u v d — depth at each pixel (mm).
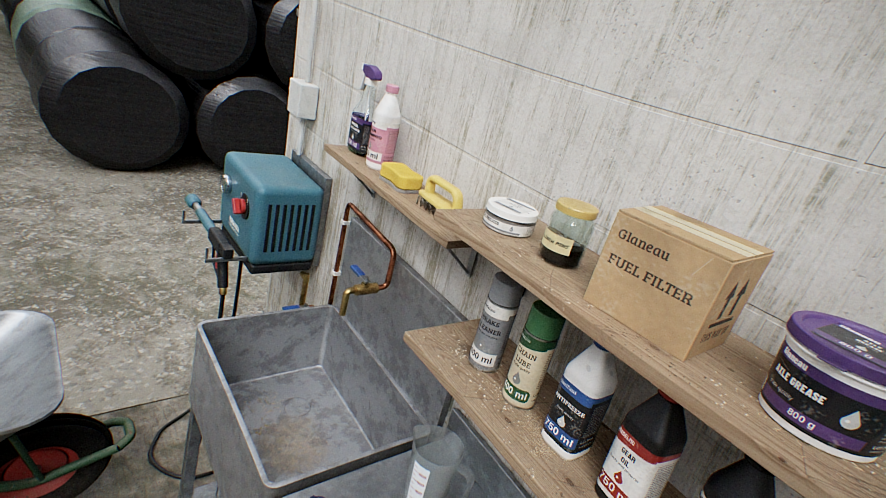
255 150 6765
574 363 889
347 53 1790
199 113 6332
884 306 715
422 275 1512
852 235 734
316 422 1739
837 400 593
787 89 782
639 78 951
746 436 610
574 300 809
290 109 2007
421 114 1475
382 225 1676
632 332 759
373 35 1652
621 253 766
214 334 1688
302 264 2000
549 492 851
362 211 1775
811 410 611
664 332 731
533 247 974
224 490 1435
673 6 903
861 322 733
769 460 595
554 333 949
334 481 1241
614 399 1023
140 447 2267
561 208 885
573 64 1060
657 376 684
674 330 721
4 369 1812
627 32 967
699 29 871
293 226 1894
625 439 817
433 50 1417
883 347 630
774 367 656
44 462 1913
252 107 6520
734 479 712
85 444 1917
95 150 5903
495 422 961
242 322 1722
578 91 1052
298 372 1931
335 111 1887
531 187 1160
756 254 702
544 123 1123
